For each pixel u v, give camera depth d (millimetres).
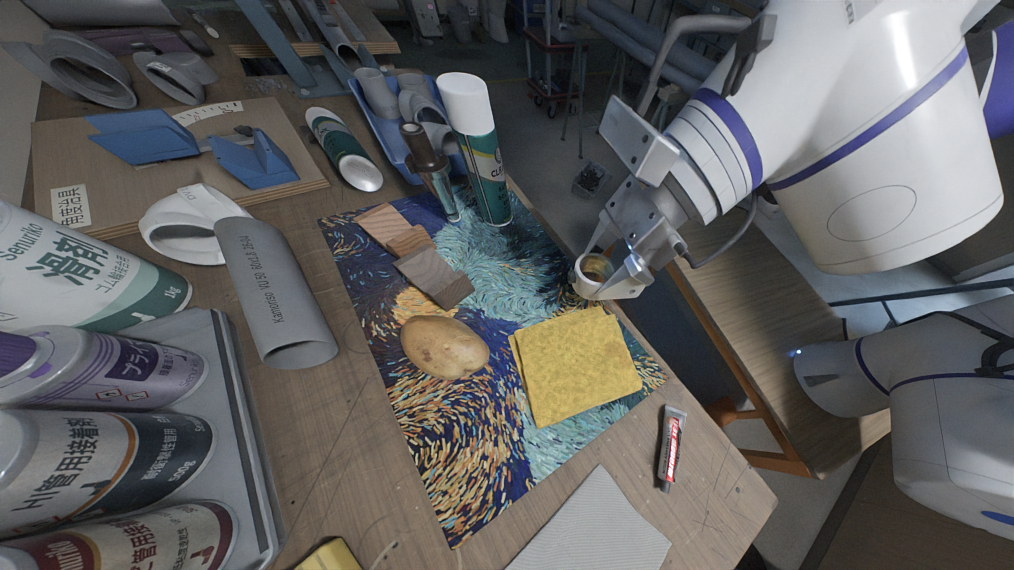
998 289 2143
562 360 314
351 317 318
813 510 1082
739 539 273
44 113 390
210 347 274
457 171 466
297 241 356
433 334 245
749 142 155
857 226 173
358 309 320
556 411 283
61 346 190
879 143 141
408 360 301
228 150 349
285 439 251
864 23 119
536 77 2125
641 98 156
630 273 229
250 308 249
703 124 160
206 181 362
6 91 370
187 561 182
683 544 263
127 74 435
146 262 275
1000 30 166
